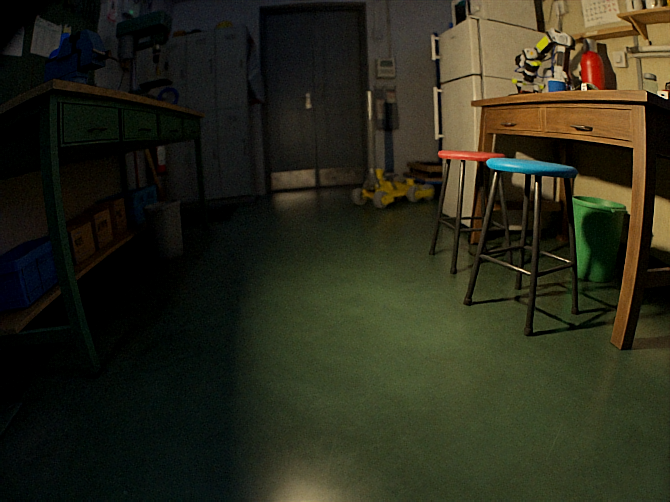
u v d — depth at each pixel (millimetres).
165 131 1650
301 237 2262
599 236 1418
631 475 585
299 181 4300
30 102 631
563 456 671
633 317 973
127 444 727
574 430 733
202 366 1028
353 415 839
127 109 1183
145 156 2941
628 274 958
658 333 1072
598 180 1757
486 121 1740
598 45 1424
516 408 824
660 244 1391
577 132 1109
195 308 1391
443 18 3580
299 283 1577
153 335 1200
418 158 4220
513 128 1514
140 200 2118
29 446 662
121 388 920
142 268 1912
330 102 4003
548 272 1106
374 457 721
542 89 1668
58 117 716
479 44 1742
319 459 719
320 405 874
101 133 981
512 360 1005
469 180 2104
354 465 703
